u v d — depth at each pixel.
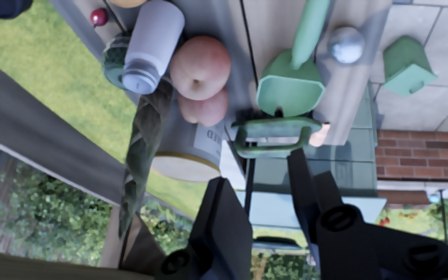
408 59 1.194
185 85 0.353
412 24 1.199
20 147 0.326
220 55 0.344
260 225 1.559
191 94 0.360
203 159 0.482
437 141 1.982
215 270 0.083
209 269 0.080
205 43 0.340
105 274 0.361
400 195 1.910
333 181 0.093
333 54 0.319
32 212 3.742
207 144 0.502
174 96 0.520
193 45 0.337
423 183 1.853
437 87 1.560
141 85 0.297
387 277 0.056
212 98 0.409
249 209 0.959
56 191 4.220
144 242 0.542
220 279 0.083
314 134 0.543
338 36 0.306
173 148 0.480
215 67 0.341
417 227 5.979
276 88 0.447
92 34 0.389
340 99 0.457
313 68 0.356
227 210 0.105
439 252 0.051
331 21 0.318
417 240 0.056
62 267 0.318
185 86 0.354
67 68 2.072
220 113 0.424
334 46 0.311
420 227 5.957
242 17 0.336
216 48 0.343
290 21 0.329
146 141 0.412
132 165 0.399
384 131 2.110
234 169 1.958
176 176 0.576
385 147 2.054
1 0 0.202
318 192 0.092
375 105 1.846
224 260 0.088
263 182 1.369
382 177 1.963
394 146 2.042
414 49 1.220
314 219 0.077
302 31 0.281
